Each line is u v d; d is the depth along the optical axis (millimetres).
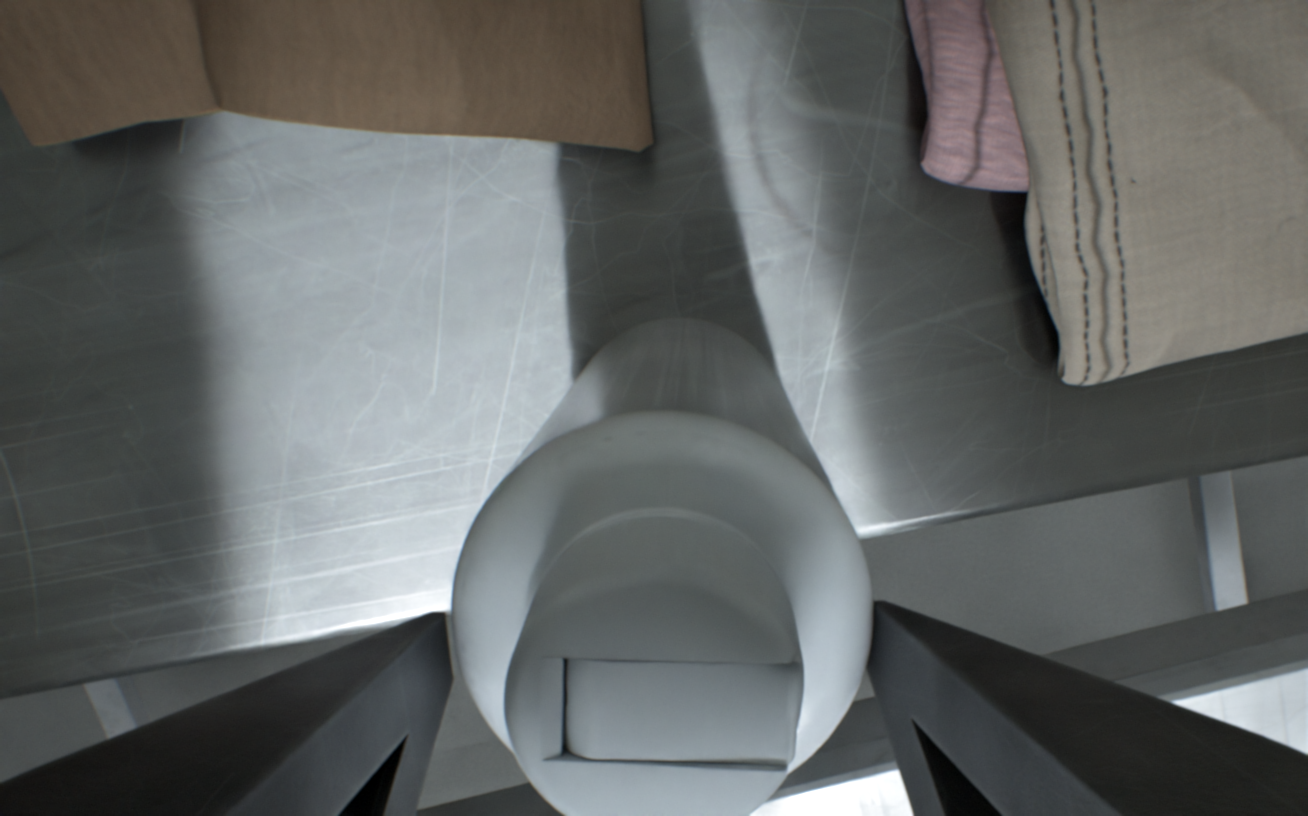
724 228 266
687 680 117
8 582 284
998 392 279
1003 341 275
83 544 281
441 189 261
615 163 261
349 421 275
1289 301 258
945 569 1236
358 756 113
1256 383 281
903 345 275
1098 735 98
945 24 238
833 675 141
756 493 134
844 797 275
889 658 139
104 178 258
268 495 280
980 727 110
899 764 138
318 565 285
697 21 253
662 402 143
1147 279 252
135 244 262
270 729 101
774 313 272
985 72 240
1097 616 1258
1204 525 1020
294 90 211
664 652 115
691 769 119
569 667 117
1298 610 300
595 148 260
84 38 229
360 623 290
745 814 121
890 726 141
